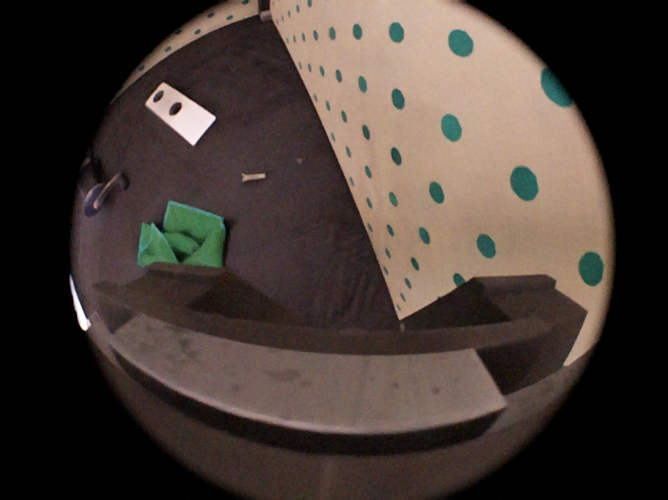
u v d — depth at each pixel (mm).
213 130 242
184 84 213
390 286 312
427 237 160
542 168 52
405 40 75
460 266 132
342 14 96
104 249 212
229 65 226
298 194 282
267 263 284
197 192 250
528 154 56
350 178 274
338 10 95
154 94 187
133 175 216
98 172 186
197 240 256
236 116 246
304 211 286
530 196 63
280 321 80
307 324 308
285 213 281
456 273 140
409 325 89
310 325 309
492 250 98
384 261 290
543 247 64
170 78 201
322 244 297
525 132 52
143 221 232
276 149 267
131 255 232
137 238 232
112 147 190
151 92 195
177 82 208
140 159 216
